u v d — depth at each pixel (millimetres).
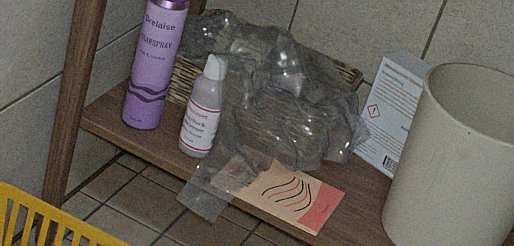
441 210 1185
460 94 1280
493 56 1402
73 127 1288
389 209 1259
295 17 1509
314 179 1316
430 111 1164
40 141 1337
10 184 1312
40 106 1291
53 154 1311
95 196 1526
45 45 1231
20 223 1395
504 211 1181
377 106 1361
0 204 1237
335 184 1330
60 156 1308
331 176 1344
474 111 1293
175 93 1385
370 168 1385
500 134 1291
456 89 1274
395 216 1243
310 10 1493
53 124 1351
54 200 1347
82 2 1193
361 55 1487
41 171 1382
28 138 1301
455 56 1426
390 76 1336
